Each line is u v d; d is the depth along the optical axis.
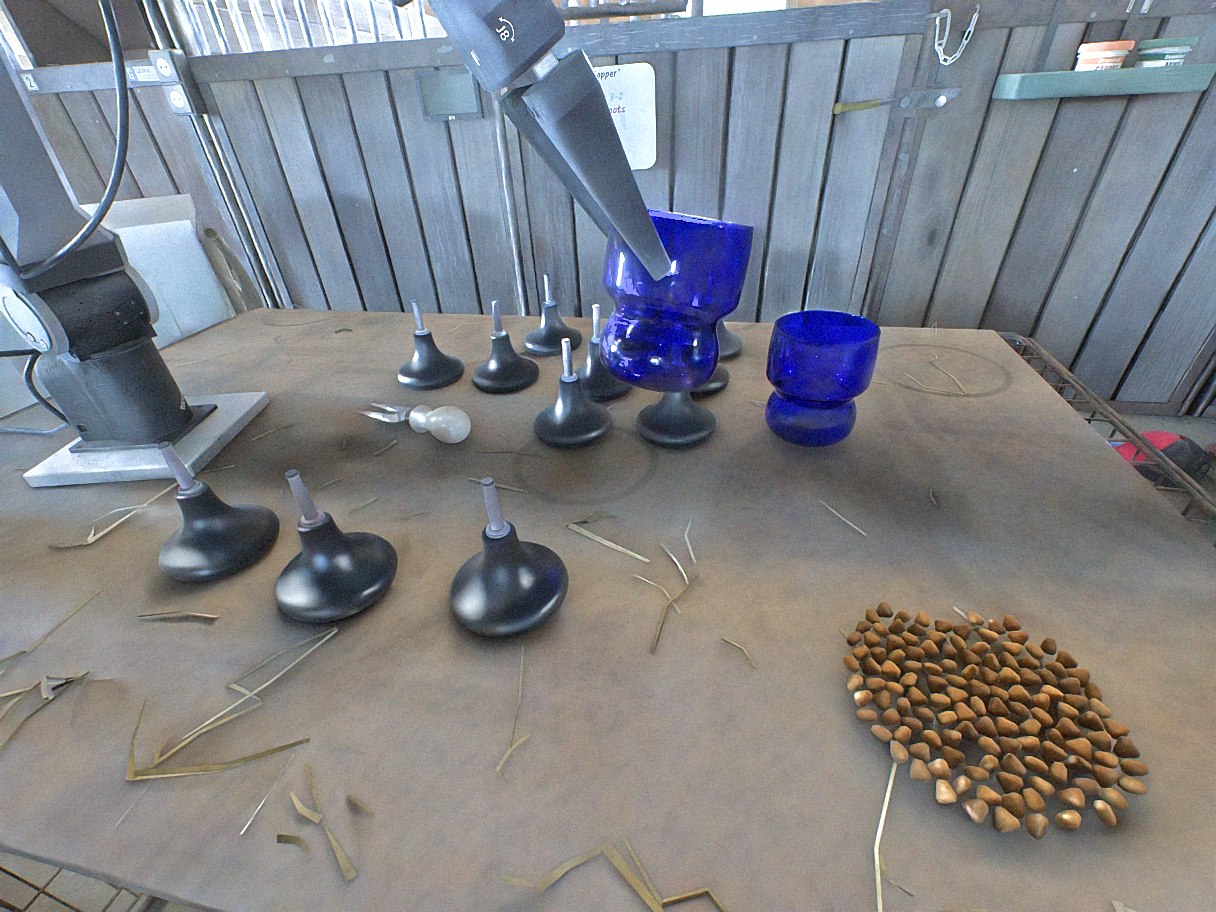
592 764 0.255
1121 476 0.418
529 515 0.411
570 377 0.477
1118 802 0.223
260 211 2.161
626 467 0.459
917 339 0.659
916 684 0.281
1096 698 0.261
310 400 0.593
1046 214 1.686
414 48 1.740
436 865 0.224
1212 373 1.865
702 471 0.449
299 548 0.391
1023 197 1.671
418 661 0.307
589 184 0.234
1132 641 0.297
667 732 0.266
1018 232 1.726
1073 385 0.574
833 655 0.298
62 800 0.252
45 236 0.407
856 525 0.385
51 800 0.252
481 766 0.257
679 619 0.323
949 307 1.889
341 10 2.637
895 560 0.355
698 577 0.346
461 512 0.418
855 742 0.258
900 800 0.236
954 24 1.475
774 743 0.259
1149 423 1.925
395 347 0.714
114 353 0.459
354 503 0.434
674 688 0.286
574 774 0.252
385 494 0.442
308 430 0.537
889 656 0.287
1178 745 0.250
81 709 0.291
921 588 0.335
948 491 0.412
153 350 0.489
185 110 1.922
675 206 1.812
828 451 0.465
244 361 0.697
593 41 1.595
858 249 1.784
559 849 0.227
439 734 0.271
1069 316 1.834
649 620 0.324
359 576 0.339
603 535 0.388
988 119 1.582
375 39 1.754
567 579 0.339
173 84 1.888
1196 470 1.648
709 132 1.674
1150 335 1.824
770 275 1.882
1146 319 1.798
